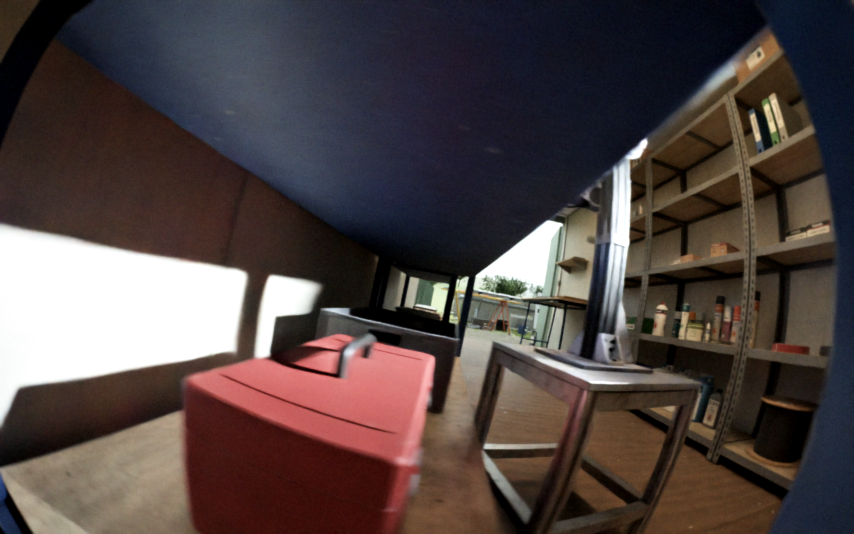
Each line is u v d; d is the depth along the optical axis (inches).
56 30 3.78
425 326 55.93
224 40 6.72
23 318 6.76
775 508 13.83
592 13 4.36
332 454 8.04
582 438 17.89
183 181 17.88
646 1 3.46
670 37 3.97
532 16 5.01
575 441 17.62
